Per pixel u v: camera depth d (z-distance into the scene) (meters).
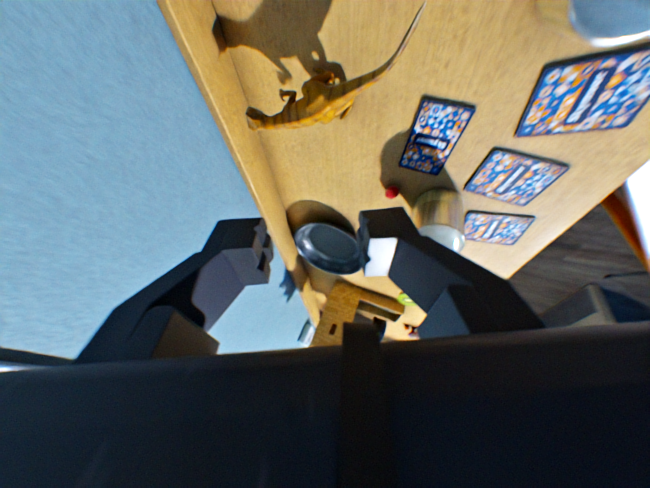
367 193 0.371
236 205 0.380
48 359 0.199
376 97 0.255
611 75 0.175
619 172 0.223
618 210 0.477
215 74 0.266
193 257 0.051
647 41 0.160
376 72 0.177
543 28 0.173
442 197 0.296
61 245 0.190
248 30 0.252
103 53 0.187
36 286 0.182
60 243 0.189
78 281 0.206
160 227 0.266
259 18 0.239
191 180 0.290
